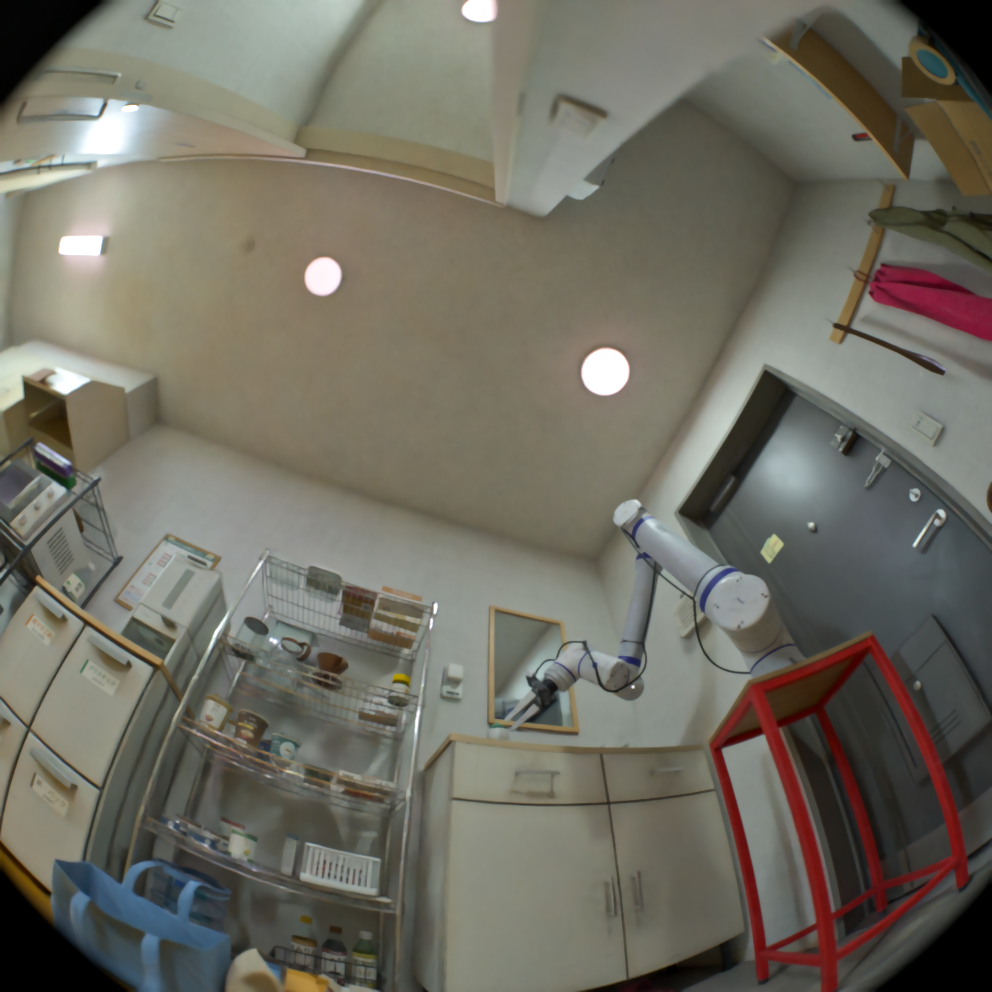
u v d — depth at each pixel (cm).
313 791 86.3
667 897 58.4
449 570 199.3
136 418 168.0
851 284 97.1
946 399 58.7
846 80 31.4
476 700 142.2
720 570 95.4
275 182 129.9
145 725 56.8
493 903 53.7
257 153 92.8
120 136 39.0
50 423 123.5
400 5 69.3
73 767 30.8
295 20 46.6
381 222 147.5
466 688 145.5
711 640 134.4
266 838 68.0
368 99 99.8
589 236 152.7
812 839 33.7
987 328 37.4
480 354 183.2
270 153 92.9
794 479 133.4
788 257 134.3
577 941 46.1
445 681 143.0
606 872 65.5
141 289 146.6
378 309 169.8
